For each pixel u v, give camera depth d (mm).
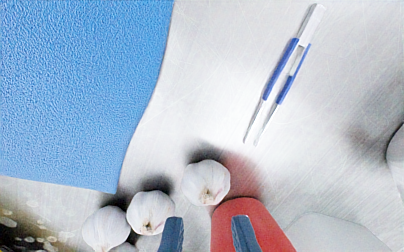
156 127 180
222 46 151
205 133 188
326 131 201
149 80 153
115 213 202
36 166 182
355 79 175
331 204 264
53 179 191
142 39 138
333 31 153
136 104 162
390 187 258
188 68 156
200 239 274
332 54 162
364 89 181
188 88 164
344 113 193
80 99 156
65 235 242
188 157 201
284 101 179
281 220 271
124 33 136
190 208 240
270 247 170
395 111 197
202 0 134
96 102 159
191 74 159
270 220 207
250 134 194
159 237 263
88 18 130
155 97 165
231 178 221
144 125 178
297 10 143
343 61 166
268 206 253
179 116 177
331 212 273
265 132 195
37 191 203
